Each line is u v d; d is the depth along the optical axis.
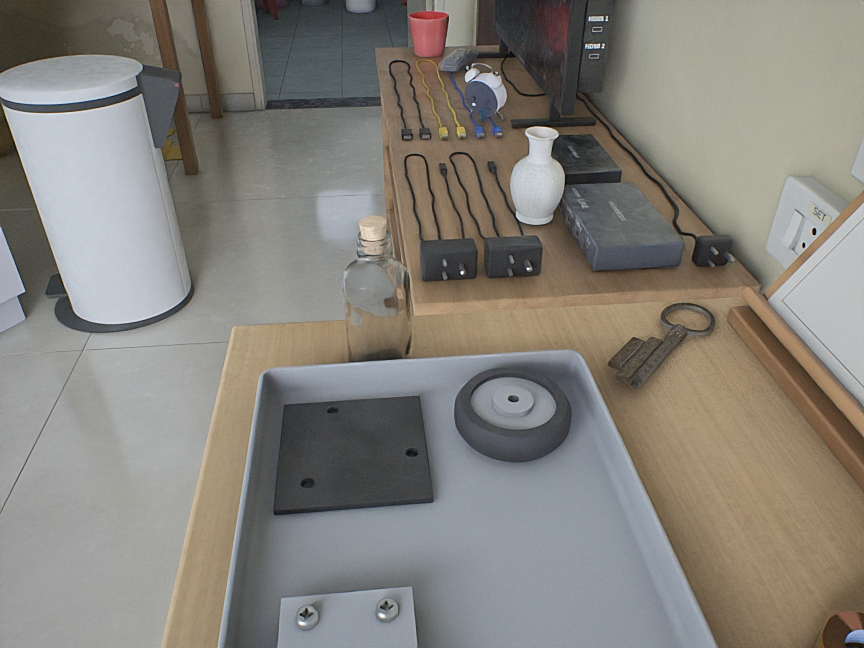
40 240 2.184
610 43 1.459
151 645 1.091
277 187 2.517
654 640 0.292
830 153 0.795
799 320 0.445
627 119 1.391
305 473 0.362
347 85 3.551
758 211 0.947
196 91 3.155
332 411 0.408
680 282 0.920
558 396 0.389
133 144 1.597
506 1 1.720
